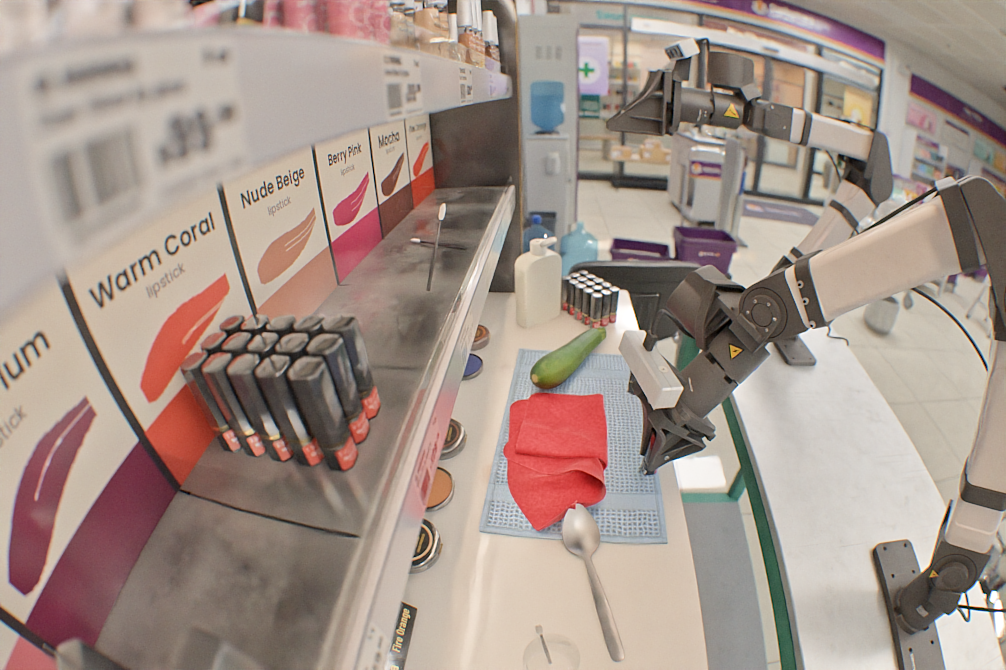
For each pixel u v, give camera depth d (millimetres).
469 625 362
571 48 2830
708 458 1610
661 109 515
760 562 1182
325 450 225
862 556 340
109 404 159
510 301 911
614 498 487
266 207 306
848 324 2455
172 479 206
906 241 212
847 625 278
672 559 412
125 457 168
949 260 181
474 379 693
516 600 386
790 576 346
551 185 3093
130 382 177
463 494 504
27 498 93
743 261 3341
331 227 425
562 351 660
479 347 759
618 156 5137
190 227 221
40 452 107
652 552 423
